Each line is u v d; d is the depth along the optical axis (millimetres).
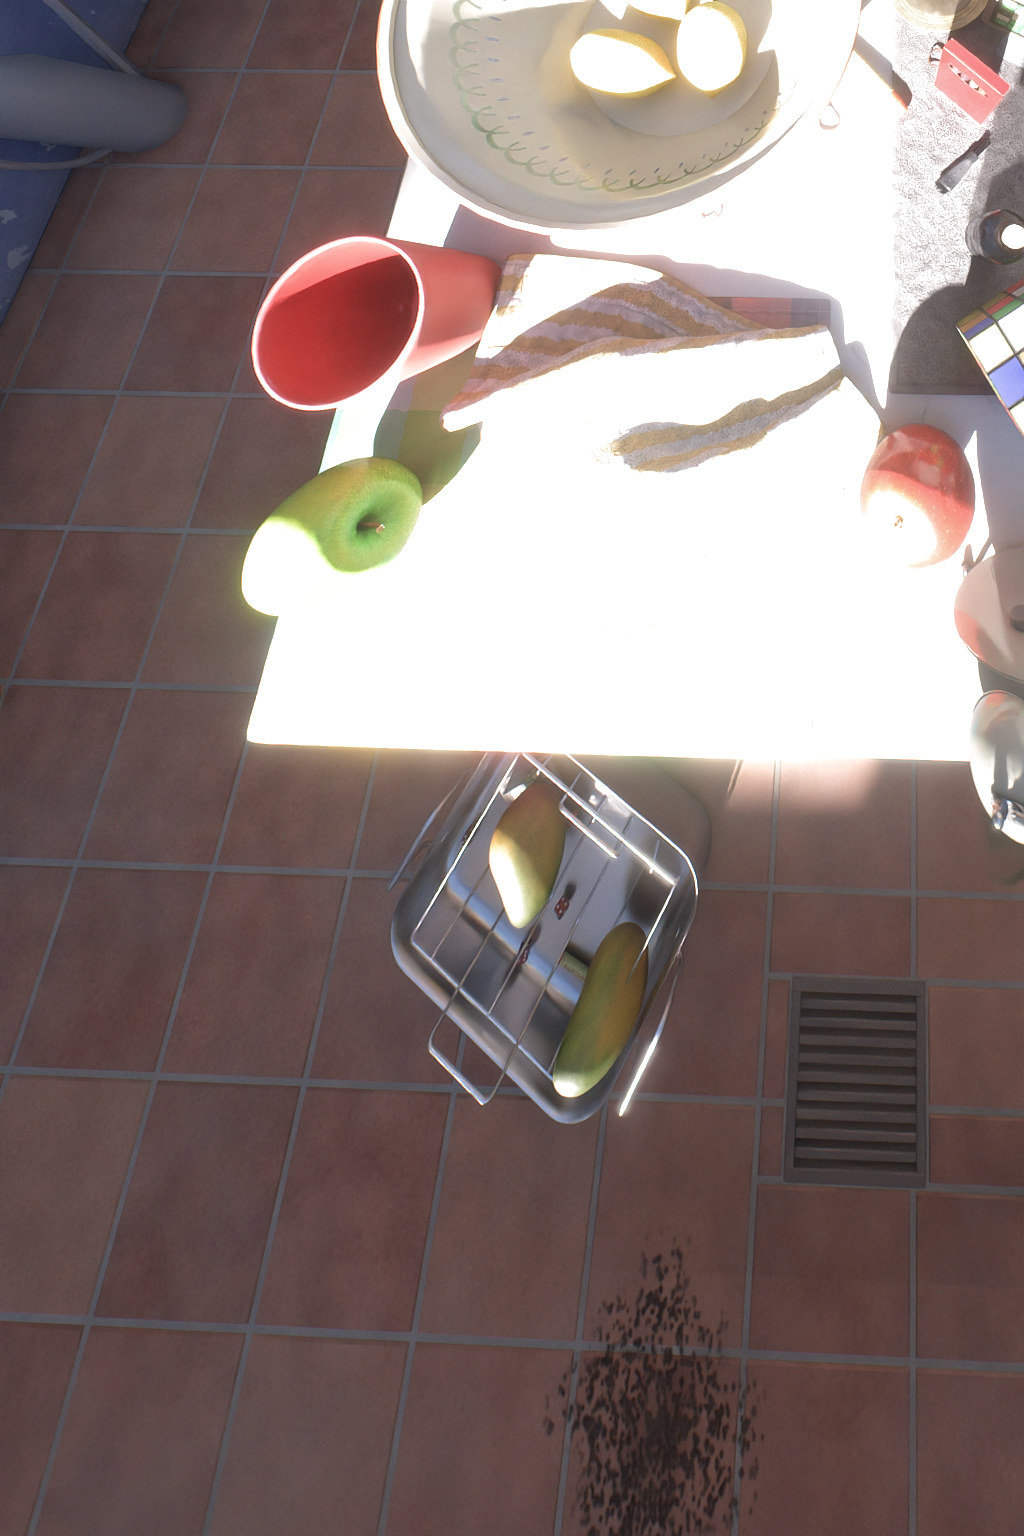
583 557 359
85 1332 724
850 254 418
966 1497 676
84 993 814
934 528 302
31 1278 736
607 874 843
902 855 847
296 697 342
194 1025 803
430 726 337
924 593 355
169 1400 705
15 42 1105
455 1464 688
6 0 1093
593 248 422
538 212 330
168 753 894
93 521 990
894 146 438
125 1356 716
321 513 311
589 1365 709
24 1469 691
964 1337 711
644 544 361
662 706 339
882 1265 730
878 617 352
